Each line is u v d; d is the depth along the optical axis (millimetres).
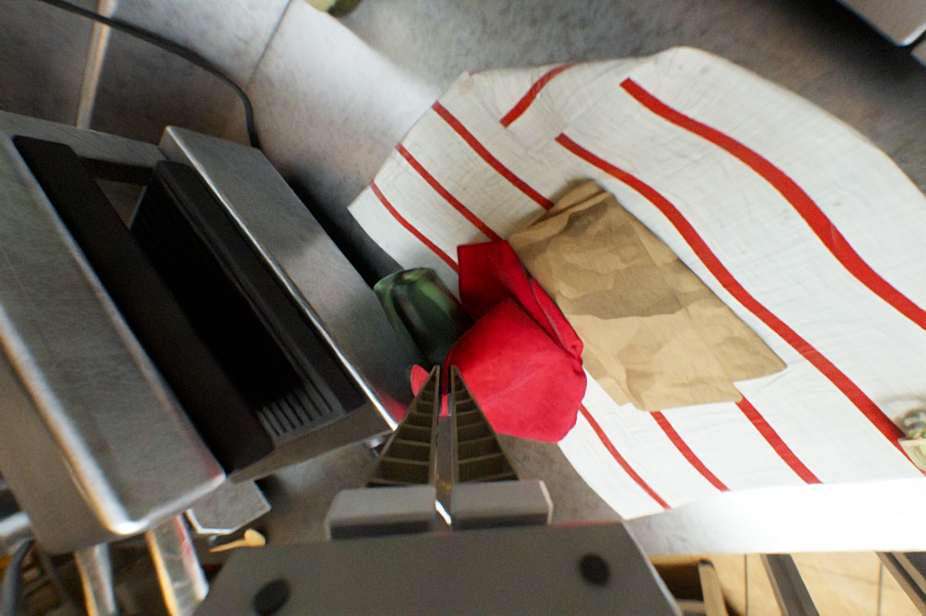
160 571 125
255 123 339
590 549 74
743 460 203
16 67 253
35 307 133
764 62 160
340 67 275
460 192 250
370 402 213
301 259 249
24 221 149
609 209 184
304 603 62
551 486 274
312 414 214
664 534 238
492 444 122
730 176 175
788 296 175
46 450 130
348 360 218
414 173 263
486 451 122
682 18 170
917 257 151
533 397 243
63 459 118
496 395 206
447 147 246
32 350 125
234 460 148
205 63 288
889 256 155
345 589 64
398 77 252
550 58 202
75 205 174
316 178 317
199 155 249
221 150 270
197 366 162
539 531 78
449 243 264
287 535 531
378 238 296
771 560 542
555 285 210
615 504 248
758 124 165
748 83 162
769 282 178
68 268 149
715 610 953
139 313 161
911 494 172
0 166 157
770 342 183
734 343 174
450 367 184
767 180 169
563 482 268
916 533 174
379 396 215
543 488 94
